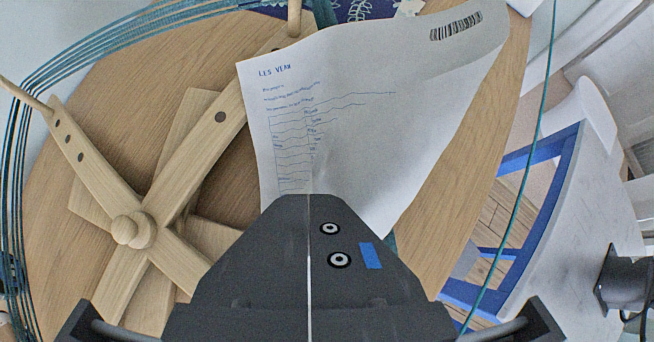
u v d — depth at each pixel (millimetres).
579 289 197
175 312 53
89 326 51
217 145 207
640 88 745
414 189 113
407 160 104
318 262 82
